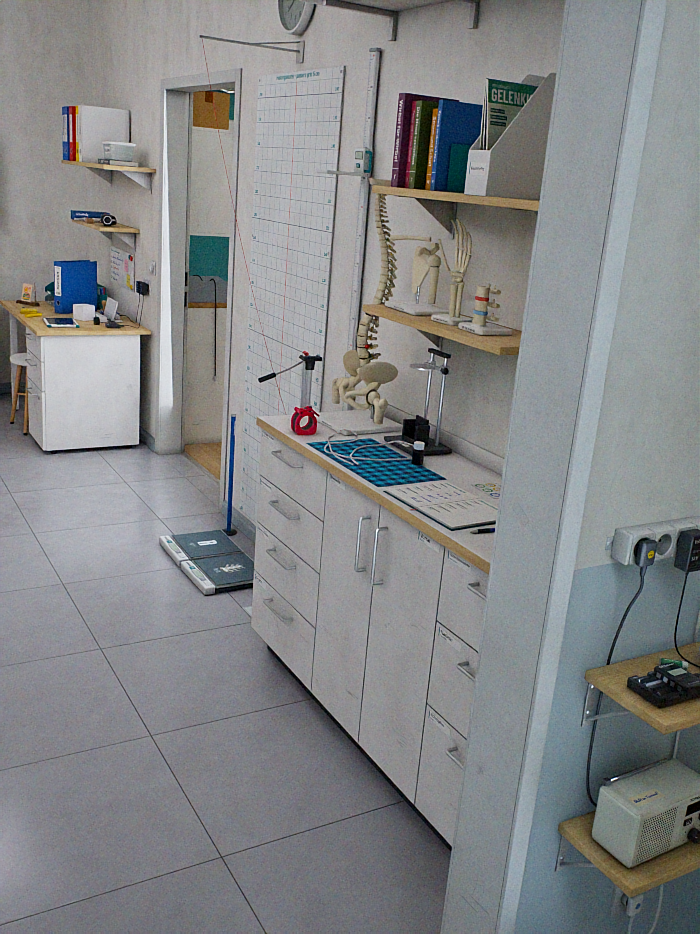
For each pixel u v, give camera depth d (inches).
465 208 111.30
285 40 148.07
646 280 57.66
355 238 134.27
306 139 143.84
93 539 170.22
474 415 113.17
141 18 207.42
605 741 70.13
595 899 76.04
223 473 186.14
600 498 61.64
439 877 94.52
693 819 67.32
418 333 122.23
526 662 64.52
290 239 151.50
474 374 112.49
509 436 64.07
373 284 131.02
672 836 66.47
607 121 53.92
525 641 64.42
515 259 104.18
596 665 66.81
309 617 117.23
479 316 99.45
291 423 118.93
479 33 106.33
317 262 144.08
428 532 91.07
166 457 220.68
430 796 95.82
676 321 60.10
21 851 93.28
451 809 92.60
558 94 57.20
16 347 244.23
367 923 87.93
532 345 61.22
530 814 67.63
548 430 60.56
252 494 174.10
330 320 142.87
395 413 127.49
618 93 53.03
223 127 213.89
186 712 119.17
